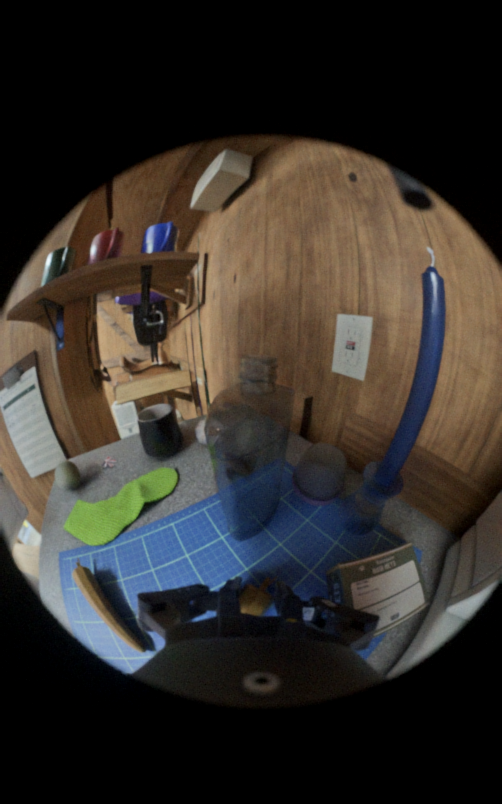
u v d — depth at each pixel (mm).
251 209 240
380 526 162
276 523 185
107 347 1376
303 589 107
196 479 246
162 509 185
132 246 547
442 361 127
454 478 115
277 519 190
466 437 111
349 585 81
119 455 267
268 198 177
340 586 85
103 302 1038
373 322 200
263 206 208
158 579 98
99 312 1060
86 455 241
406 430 106
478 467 88
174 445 282
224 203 292
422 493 163
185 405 1762
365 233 116
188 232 669
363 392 259
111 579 69
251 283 392
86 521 115
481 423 84
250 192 186
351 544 148
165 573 107
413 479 178
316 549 150
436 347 67
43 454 148
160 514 178
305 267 248
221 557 140
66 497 129
